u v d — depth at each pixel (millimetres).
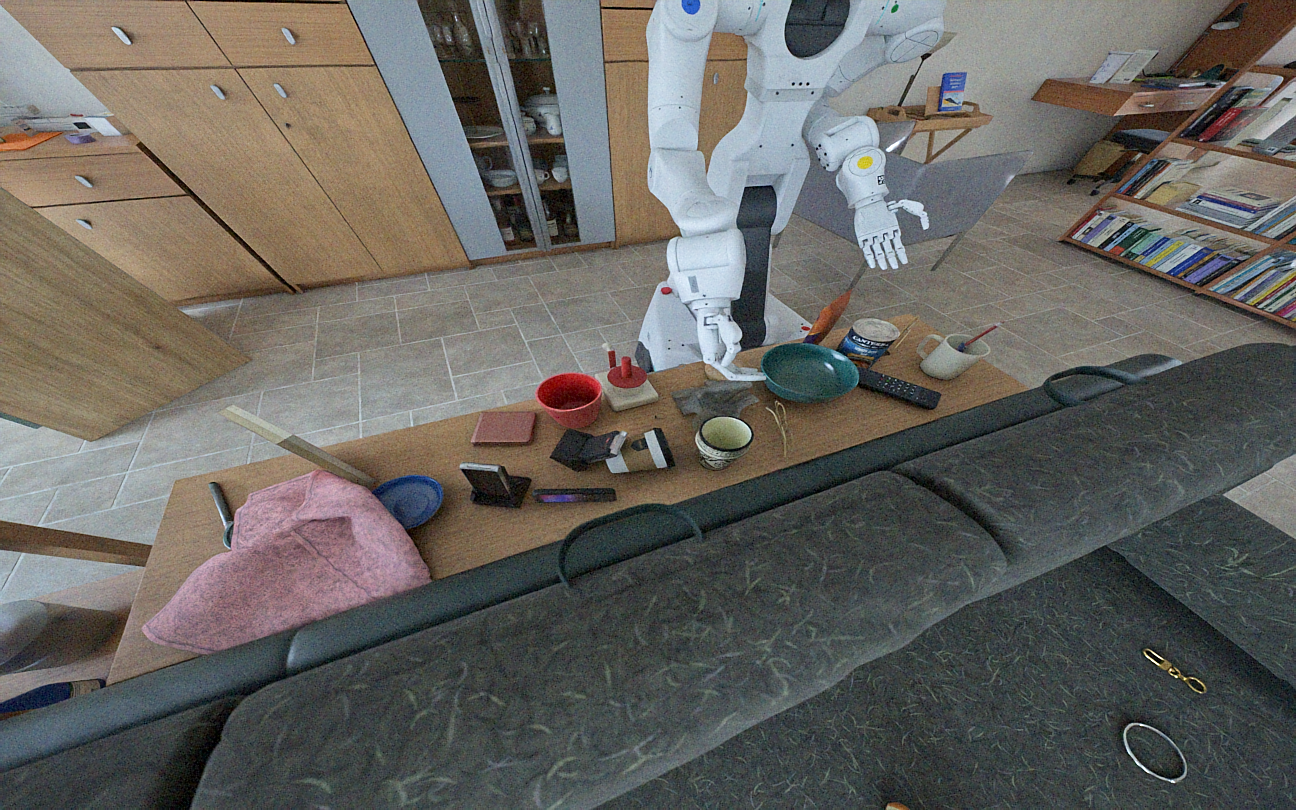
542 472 655
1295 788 567
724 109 1902
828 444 712
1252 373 479
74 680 764
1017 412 549
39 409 1214
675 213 638
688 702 248
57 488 1225
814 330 782
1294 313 1965
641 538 409
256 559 514
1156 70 3117
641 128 1849
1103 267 2422
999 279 2284
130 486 1236
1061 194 3286
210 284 1794
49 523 1149
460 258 2094
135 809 208
